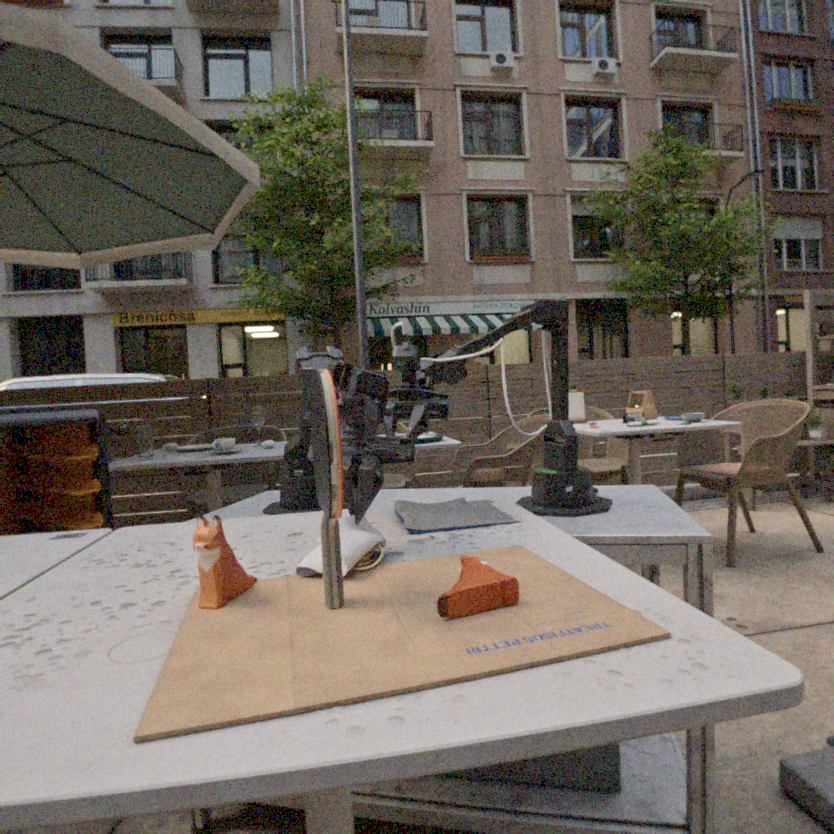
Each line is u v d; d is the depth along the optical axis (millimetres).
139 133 2499
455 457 3012
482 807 1030
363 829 1157
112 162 2821
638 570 2704
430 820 1032
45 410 1382
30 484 1654
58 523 1516
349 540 660
